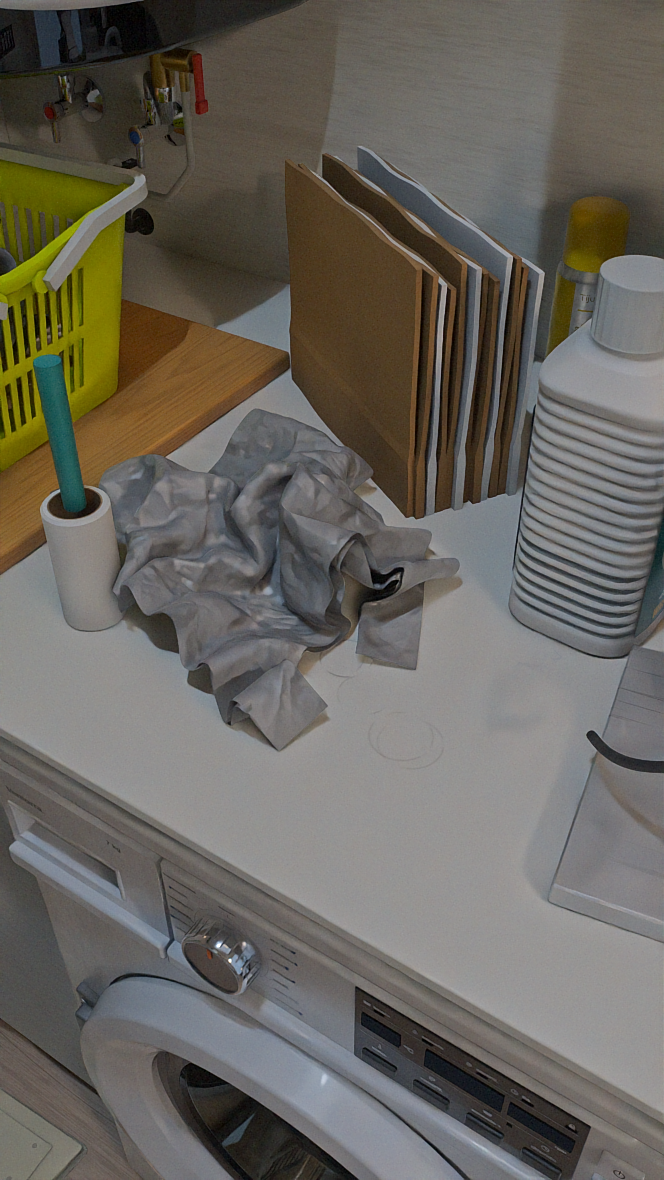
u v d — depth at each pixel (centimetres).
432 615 80.0
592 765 66.7
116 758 69.4
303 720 70.2
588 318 92.6
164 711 72.6
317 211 89.2
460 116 101.1
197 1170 106.4
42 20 75.1
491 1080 65.3
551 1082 62.4
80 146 130.6
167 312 118.3
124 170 91.2
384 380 85.1
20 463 92.0
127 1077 99.5
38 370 66.3
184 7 81.5
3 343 84.9
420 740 70.6
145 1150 106.5
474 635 78.3
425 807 66.4
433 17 97.2
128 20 78.3
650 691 71.4
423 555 83.9
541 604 76.6
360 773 68.5
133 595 76.2
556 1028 55.4
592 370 64.6
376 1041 71.4
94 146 129.3
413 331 78.3
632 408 63.5
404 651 76.6
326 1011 73.5
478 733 71.0
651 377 63.4
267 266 124.6
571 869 60.7
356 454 88.2
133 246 132.2
